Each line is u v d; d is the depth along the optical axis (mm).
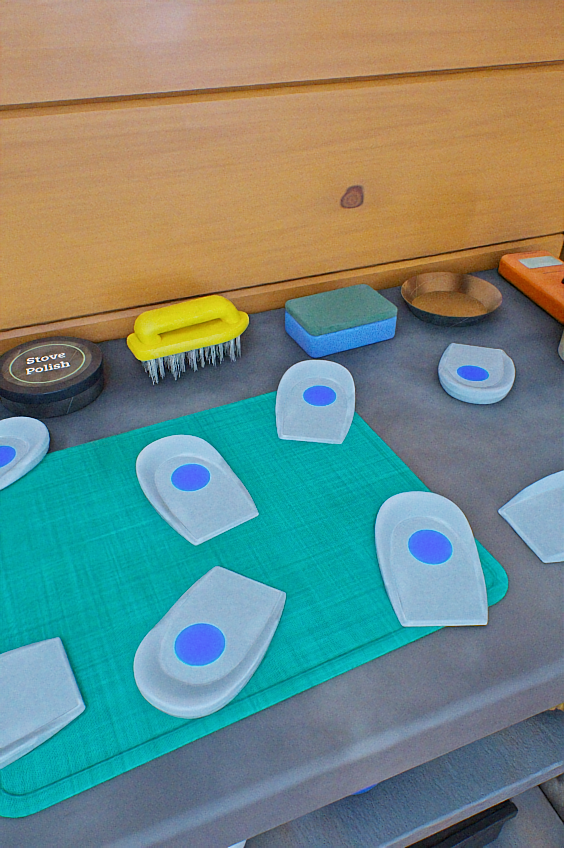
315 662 358
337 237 677
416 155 656
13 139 518
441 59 608
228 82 552
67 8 482
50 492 466
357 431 520
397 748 334
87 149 542
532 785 642
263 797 310
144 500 459
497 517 448
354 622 378
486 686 349
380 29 573
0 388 528
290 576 405
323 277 702
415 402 555
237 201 615
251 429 523
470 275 753
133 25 503
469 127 660
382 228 691
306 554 419
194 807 302
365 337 622
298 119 592
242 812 309
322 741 326
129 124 542
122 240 596
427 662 360
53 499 460
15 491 467
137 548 424
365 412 544
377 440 511
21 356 564
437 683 350
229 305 583
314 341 599
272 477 478
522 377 585
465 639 372
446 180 686
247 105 568
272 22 538
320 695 345
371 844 583
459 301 698
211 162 585
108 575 406
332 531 435
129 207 581
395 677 353
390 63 593
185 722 332
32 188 543
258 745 324
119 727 330
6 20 472
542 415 540
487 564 412
